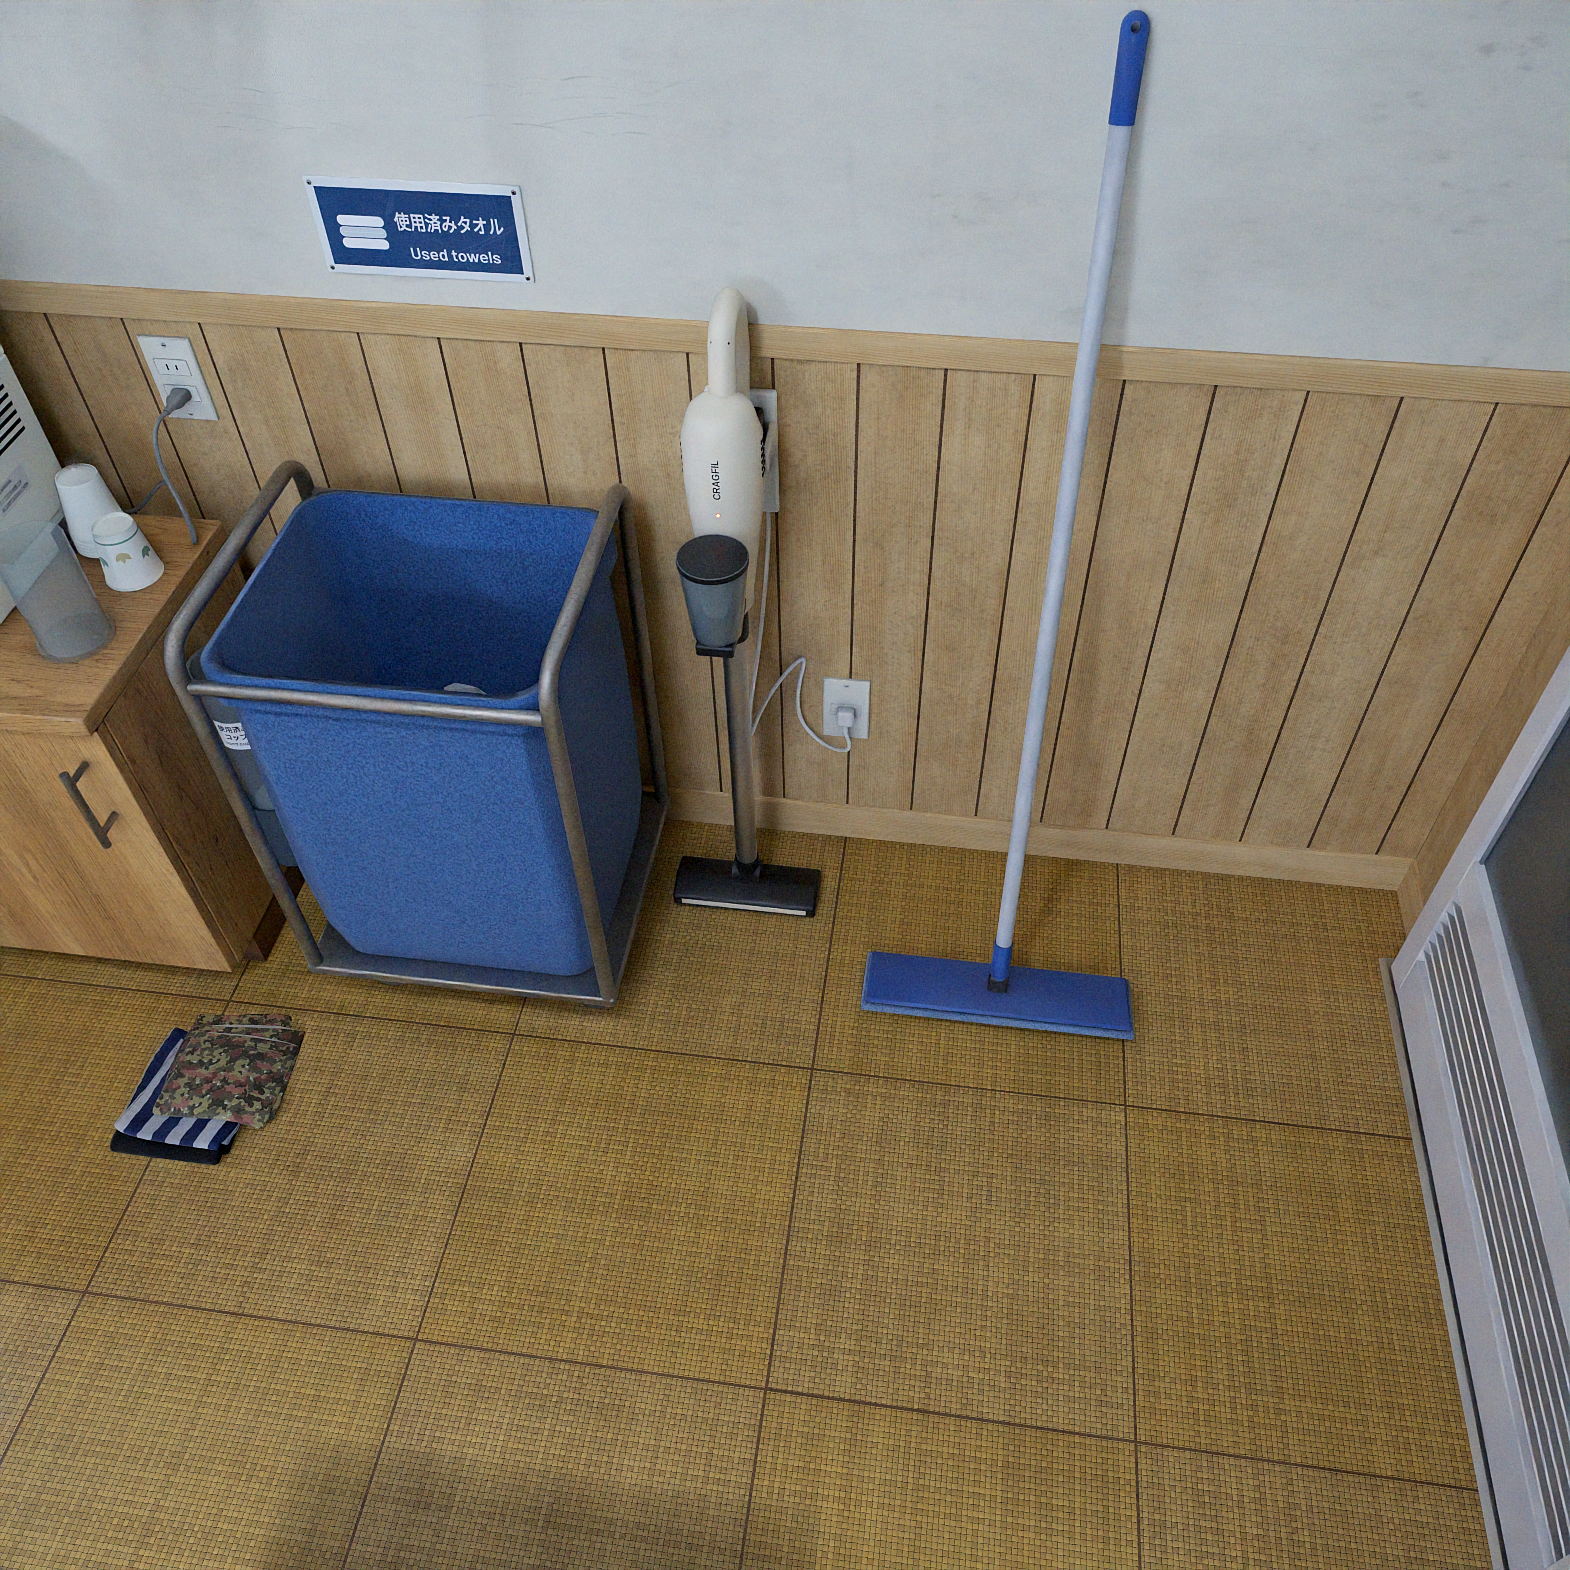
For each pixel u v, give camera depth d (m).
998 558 1.793
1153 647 1.868
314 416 1.778
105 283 1.673
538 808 1.645
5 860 1.858
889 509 1.759
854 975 2.065
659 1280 1.748
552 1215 1.810
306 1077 1.958
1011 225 1.461
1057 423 1.631
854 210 1.473
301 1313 1.726
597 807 1.811
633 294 1.584
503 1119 1.908
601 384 1.680
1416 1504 1.558
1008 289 1.515
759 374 1.639
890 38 1.340
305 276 1.627
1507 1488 1.525
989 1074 1.946
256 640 1.665
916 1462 1.596
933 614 1.880
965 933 2.116
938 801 2.166
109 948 1.996
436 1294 1.740
